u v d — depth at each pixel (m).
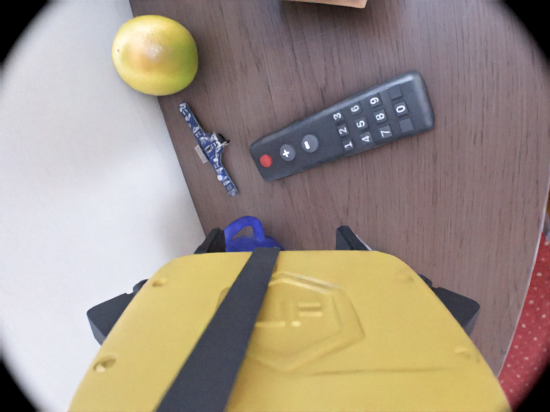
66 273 0.278
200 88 0.299
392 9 0.174
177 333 0.065
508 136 0.170
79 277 0.290
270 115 0.267
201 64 0.284
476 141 0.184
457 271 0.233
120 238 0.330
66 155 0.273
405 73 0.180
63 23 0.250
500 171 0.183
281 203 0.310
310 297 0.079
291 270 0.093
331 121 0.220
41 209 0.256
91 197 0.298
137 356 0.058
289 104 0.251
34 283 0.251
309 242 0.314
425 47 0.175
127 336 0.065
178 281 0.089
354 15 0.189
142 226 0.353
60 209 0.272
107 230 0.316
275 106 0.260
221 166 0.327
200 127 0.326
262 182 0.312
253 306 0.067
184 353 0.058
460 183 0.202
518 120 0.163
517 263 0.201
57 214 0.269
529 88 0.150
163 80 0.239
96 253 0.306
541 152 0.162
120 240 0.330
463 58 0.165
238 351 0.050
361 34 0.193
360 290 0.081
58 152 0.266
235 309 0.065
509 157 0.175
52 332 0.265
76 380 0.283
